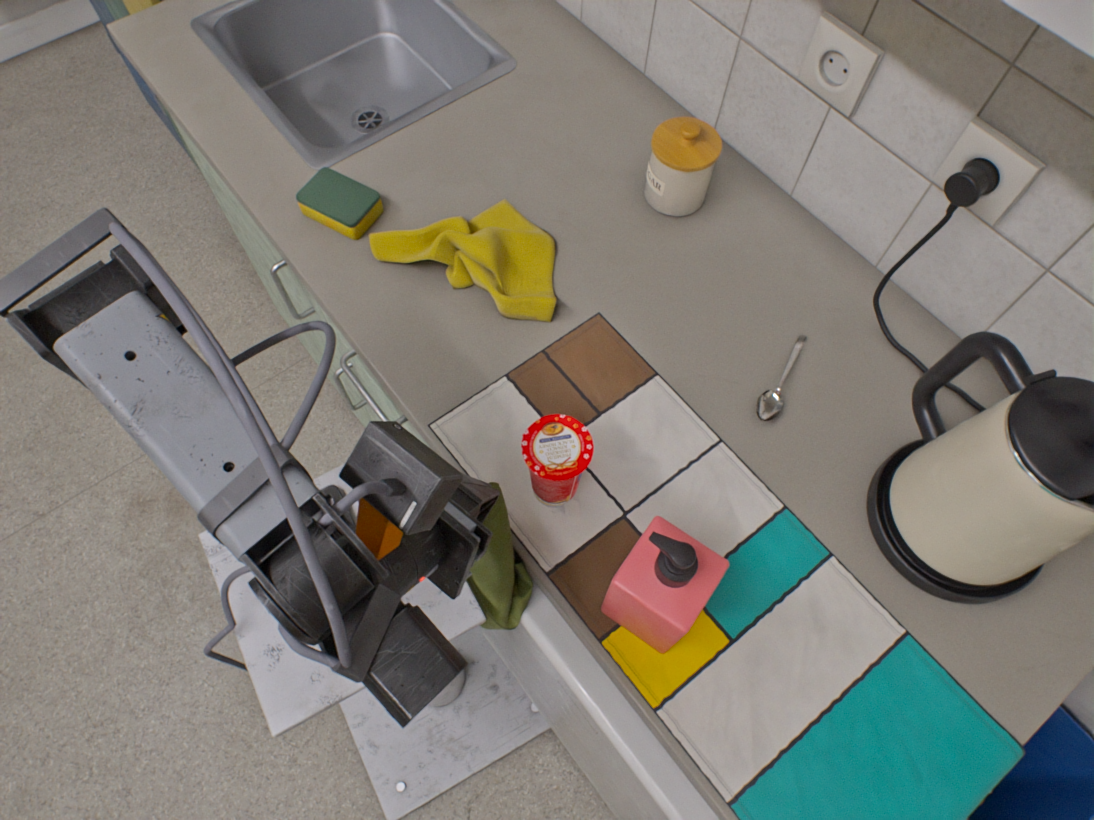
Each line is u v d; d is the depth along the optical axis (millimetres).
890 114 805
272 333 1955
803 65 847
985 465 634
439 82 1296
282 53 1259
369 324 904
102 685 1568
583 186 1003
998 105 707
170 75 1092
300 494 426
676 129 922
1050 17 360
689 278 937
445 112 1063
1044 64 654
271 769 1500
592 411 853
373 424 480
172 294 386
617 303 920
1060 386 619
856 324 908
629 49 1093
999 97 702
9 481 1768
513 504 803
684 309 916
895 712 712
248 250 1566
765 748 698
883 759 694
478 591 785
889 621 750
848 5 773
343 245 956
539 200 992
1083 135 661
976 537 674
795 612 754
